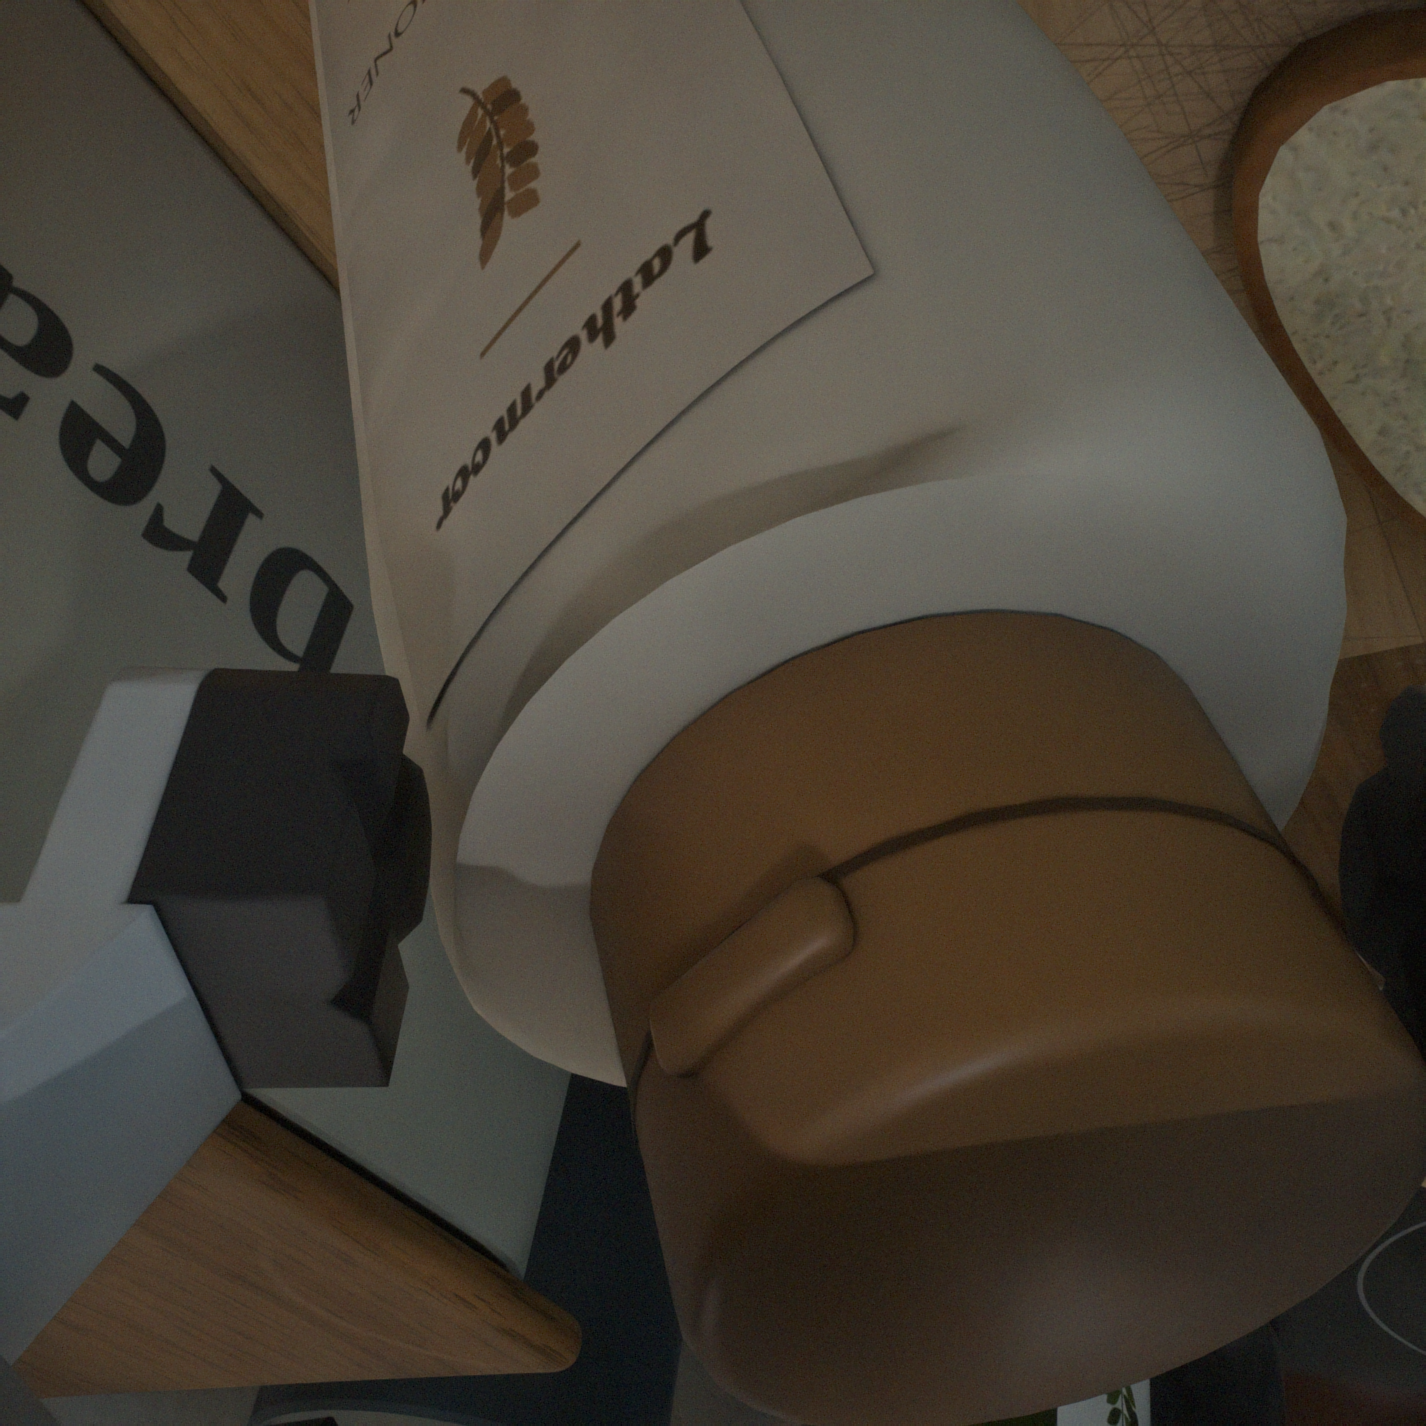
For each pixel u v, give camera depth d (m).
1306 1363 0.669
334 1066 0.094
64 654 0.256
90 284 0.276
